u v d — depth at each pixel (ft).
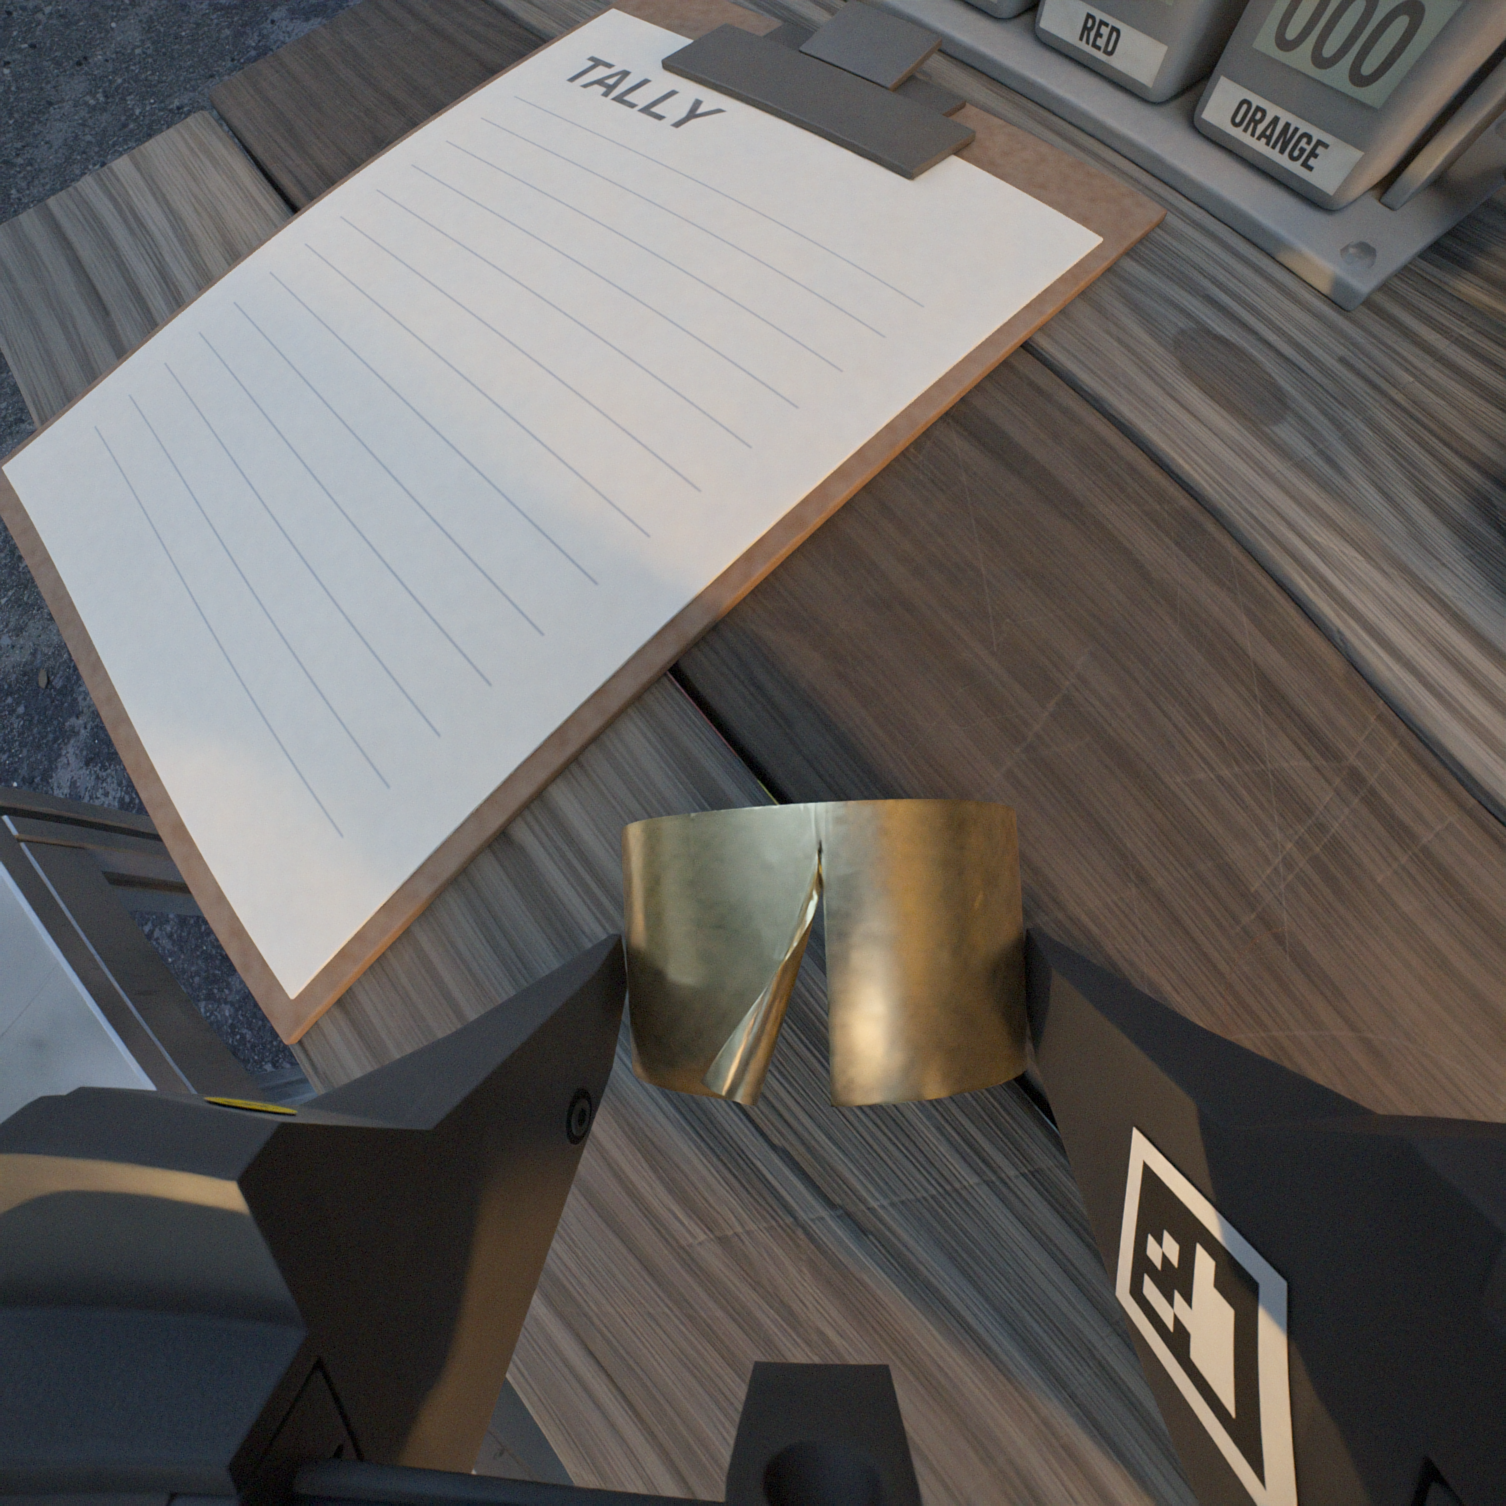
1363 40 0.487
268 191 0.762
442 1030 0.473
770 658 0.525
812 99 0.663
